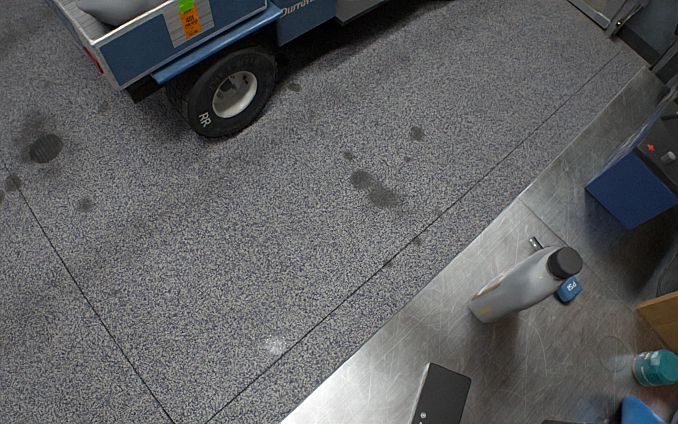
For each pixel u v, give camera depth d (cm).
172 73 125.1
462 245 168.4
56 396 135.1
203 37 125.6
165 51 119.2
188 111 147.0
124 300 149.2
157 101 181.2
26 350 139.3
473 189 178.3
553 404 62.9
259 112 176.3
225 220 163.6
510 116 195.0
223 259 157.9
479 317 65.4
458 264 70.0
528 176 183.4
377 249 164.7
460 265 69.9
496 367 64.3
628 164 66.8
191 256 157.3
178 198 165.3
